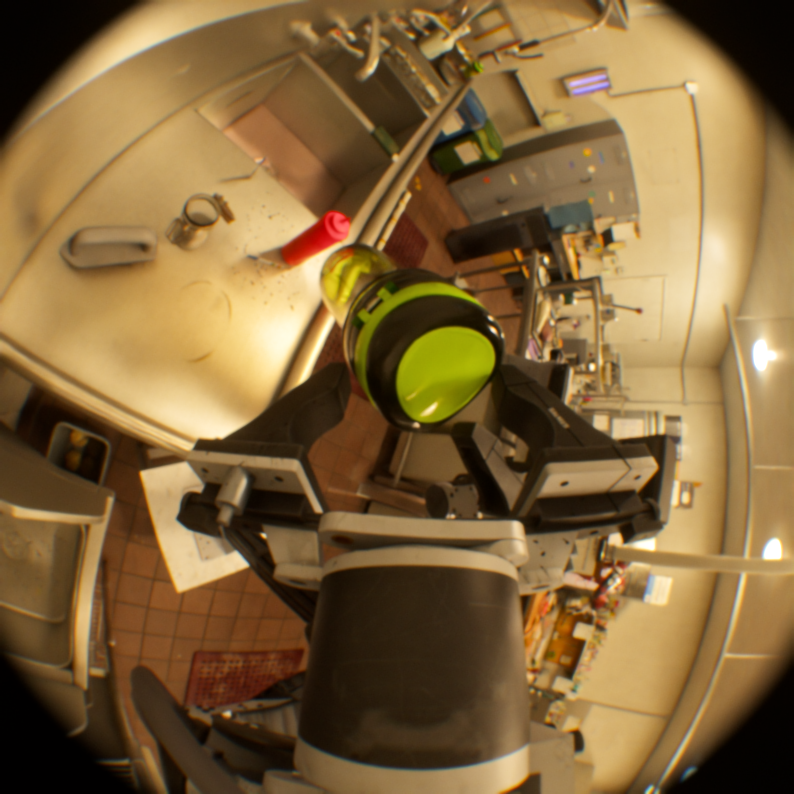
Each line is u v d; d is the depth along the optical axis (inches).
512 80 66.90
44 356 9.98
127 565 33.71
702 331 129.17
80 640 9.22
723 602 80.22
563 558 3.03
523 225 84.19
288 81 22.82
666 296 123.40
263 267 21.09
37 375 9.08
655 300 130.19
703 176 61.93
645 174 77.06
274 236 21.52
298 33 14.91
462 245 100.07
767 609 42.50
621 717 88.43
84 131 6.23
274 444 3.59
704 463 132.34
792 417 55.05
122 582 32.39
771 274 61.47
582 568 38.42
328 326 24.56
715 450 129.89
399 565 2.31
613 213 86.91
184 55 7.76
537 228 83.04
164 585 38.10
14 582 8.31
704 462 132.55
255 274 20.64
